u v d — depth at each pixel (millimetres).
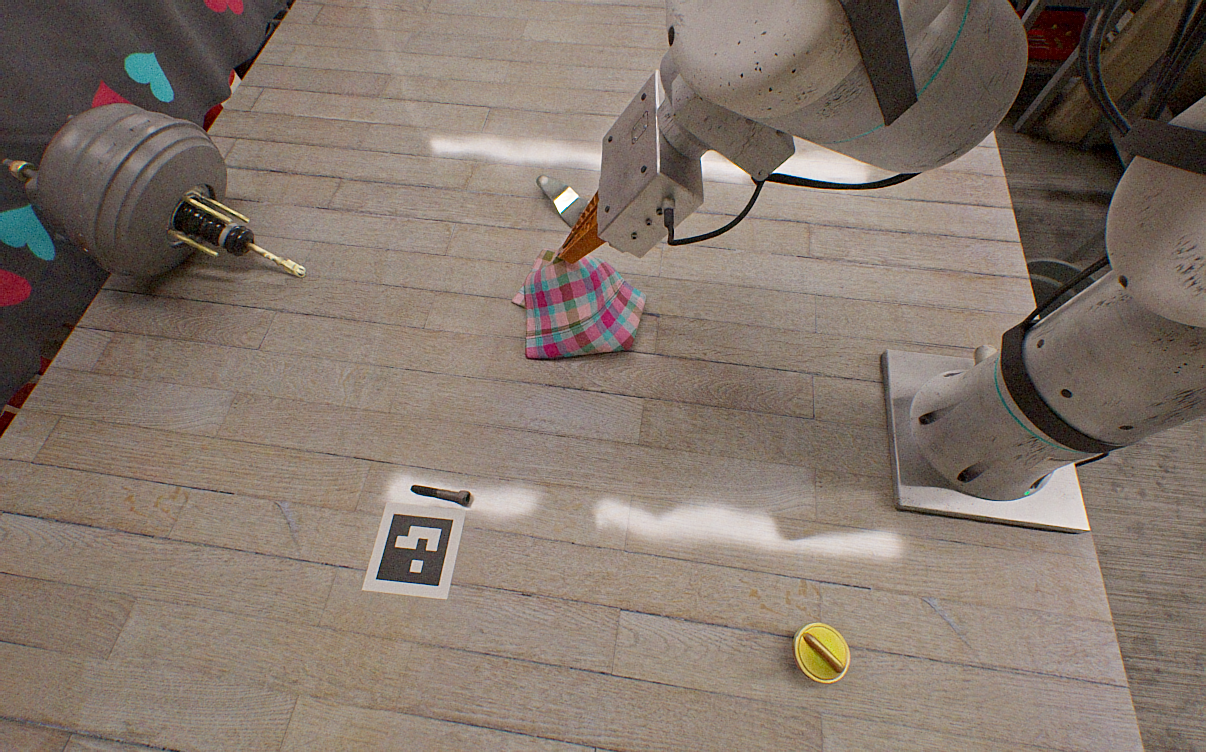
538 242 733
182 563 556
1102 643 507
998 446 497
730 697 494
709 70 211
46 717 497
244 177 798
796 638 480
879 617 520
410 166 801
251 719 493
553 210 758
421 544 559
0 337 625
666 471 588
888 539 552
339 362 657
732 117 347
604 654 511
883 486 576
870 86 213
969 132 287
